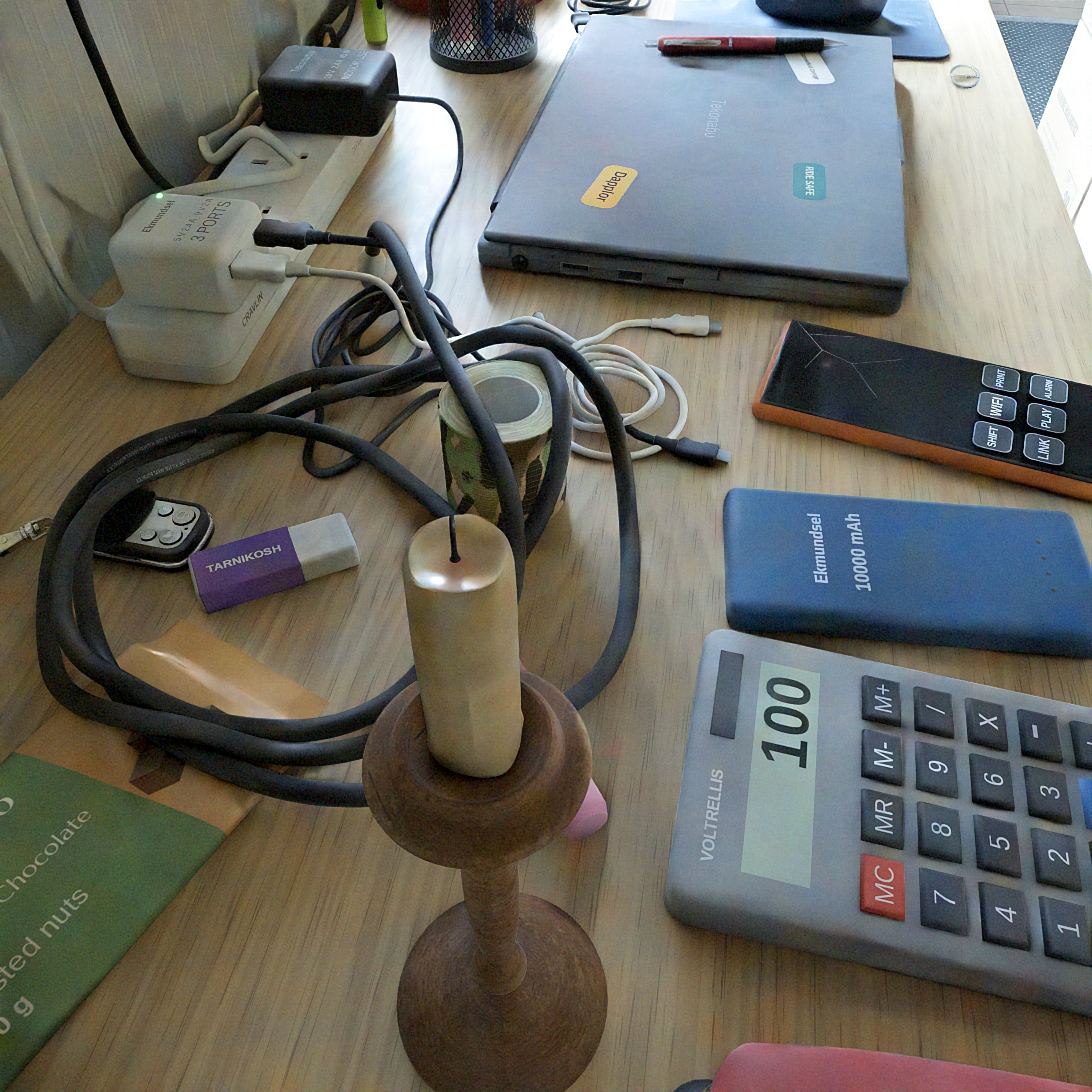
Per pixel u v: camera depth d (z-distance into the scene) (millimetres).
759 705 311
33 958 264
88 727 313
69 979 262
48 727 315
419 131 634
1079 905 270
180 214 430
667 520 394
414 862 295
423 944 274
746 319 490
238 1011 266
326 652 349
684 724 329
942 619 340
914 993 270
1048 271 520
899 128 588
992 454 406
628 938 280
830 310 495
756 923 269
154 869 282
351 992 270
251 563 362
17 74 458
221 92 648
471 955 263
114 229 550
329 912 285
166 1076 255
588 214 515
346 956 276
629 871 293
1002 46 732
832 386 437
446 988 259
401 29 754
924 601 345
